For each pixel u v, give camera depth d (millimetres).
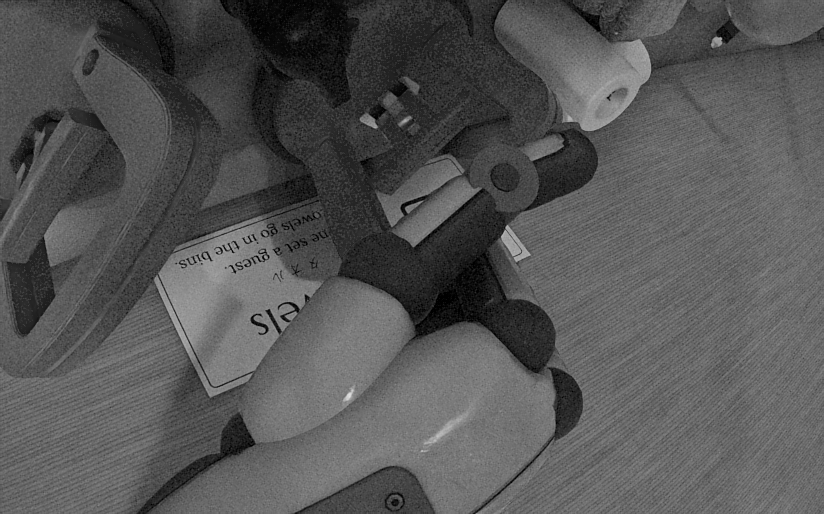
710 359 375
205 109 174
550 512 300
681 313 389
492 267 129
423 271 117
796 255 456
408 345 111
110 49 175
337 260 351
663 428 340
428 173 400
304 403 103
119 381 287
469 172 123
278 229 353
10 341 189
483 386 105
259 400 106
